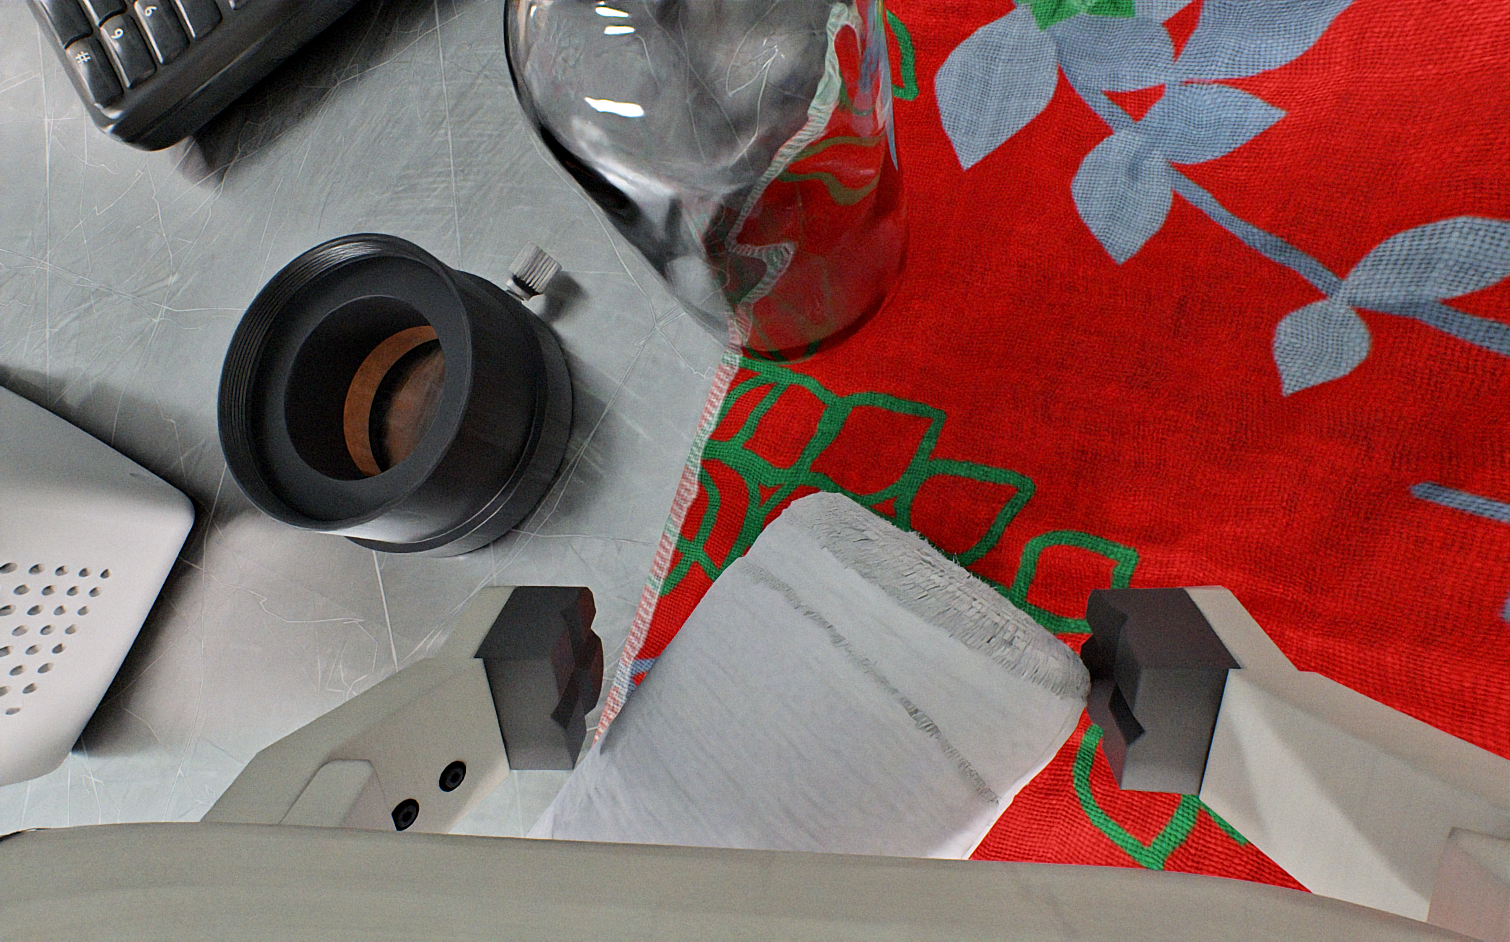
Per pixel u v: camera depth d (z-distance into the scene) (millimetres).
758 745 85
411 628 154
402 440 162
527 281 149
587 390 152
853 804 83
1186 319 122
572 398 153
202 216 191
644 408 148
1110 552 119
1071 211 130
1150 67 131
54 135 210
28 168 210
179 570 173
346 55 187
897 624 84
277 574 165
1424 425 112
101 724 171
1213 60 128
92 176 204
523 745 99
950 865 55
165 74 180
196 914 56
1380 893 75
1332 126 122
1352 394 114
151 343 188
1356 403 114
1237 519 115
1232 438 117
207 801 160
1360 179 119
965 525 126
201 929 55
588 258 157
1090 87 133
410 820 89
